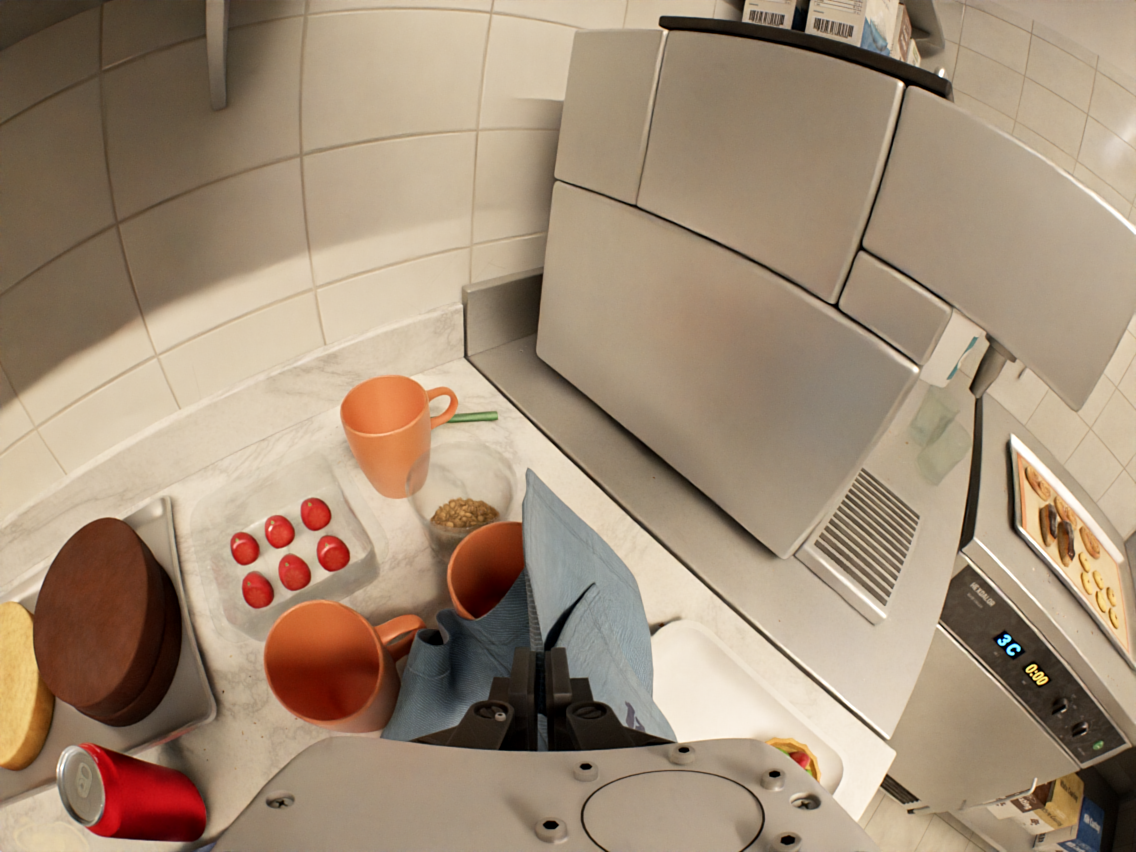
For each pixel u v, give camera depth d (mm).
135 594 195
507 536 299
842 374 281
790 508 360
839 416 294
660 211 347
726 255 319
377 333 468
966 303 186
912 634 336
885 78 157
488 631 231
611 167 363
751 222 289
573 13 353
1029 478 556
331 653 253
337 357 445
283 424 436
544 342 554
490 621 228
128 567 208
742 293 322
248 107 224
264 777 180
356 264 415
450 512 392
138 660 164
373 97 304
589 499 438
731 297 331
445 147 396
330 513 357
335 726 171
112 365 243
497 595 336
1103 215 80
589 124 356
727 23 213
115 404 261
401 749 62
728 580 384
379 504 395
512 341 627
